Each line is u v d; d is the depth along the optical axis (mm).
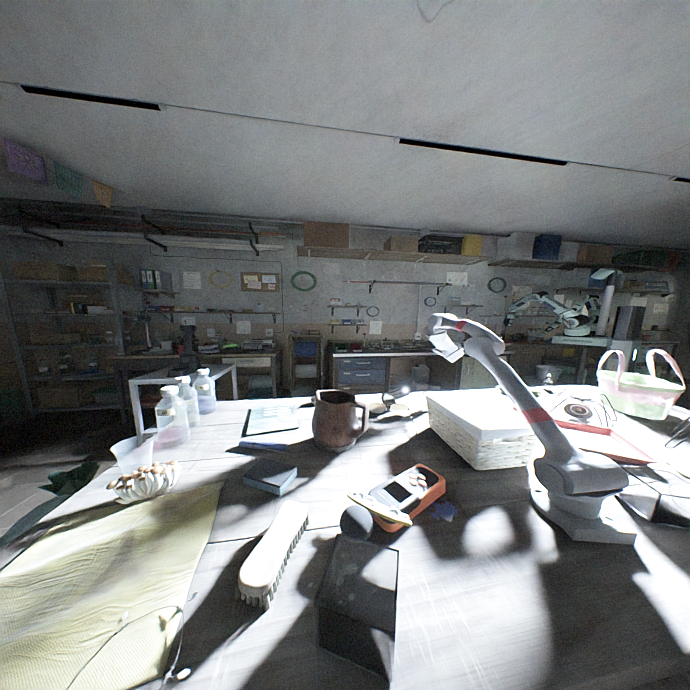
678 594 274
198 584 280
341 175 1612
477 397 664
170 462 441
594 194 1827
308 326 2537
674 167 1499
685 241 2878
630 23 777
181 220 2179
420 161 1463
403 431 667
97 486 440
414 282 2474
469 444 504
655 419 763
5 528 949
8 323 1797
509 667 215
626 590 277
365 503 367
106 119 1171
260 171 1576
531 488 445
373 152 1387
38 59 900
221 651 224
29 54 883
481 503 407
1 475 1262
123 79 973
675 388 724
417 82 976
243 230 2147
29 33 818
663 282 3189
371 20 774
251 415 753
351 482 457
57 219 1938
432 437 634
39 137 1293
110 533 340
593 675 211
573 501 362
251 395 2127
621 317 1668
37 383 2119
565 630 241
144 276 2038
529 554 319
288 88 1006
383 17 767
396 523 350
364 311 2607
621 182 1666
